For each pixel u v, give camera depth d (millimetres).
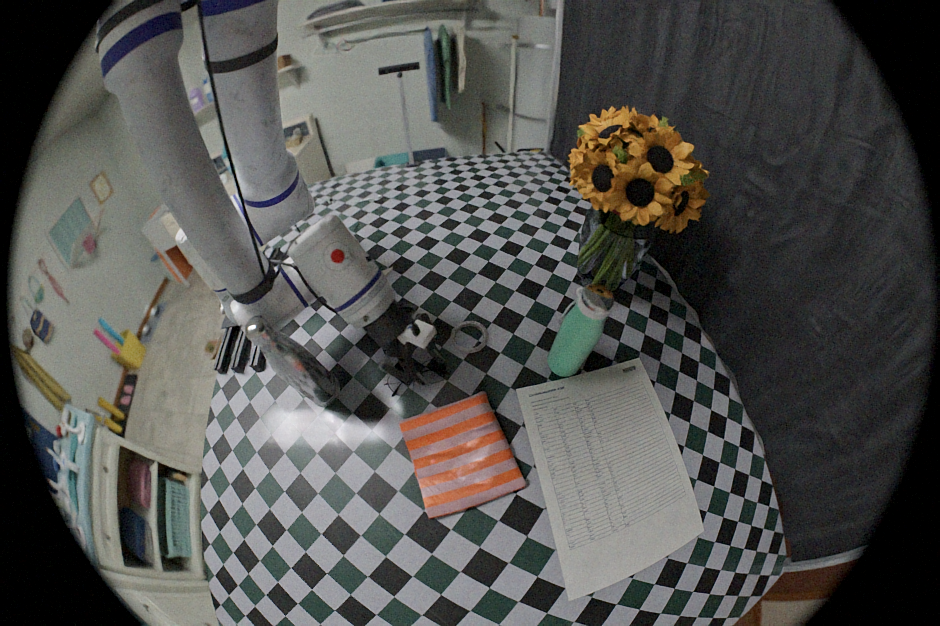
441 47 1318
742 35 197
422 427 442
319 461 408
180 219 205
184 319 1670
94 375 735
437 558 311
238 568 221
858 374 128
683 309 619
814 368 239
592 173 428
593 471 397
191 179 189
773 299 349
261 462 388
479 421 448
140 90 73
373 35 1355
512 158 1214
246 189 416
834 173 150
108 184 901
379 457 423
